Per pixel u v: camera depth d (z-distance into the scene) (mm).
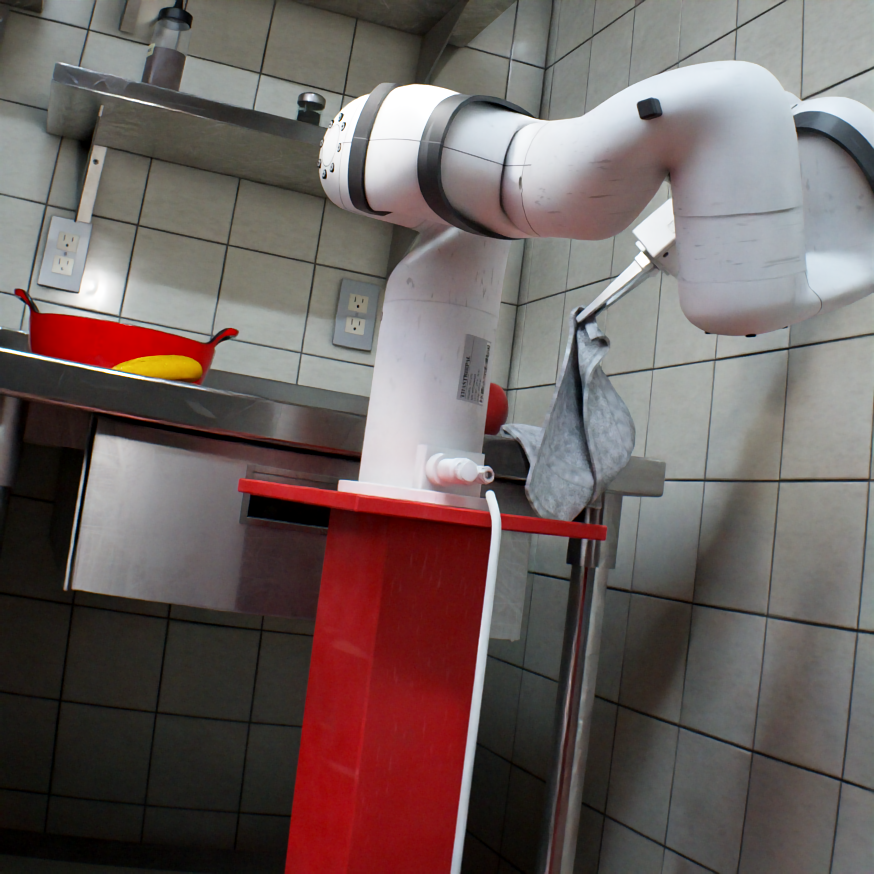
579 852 1428
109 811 1585
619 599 1507
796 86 1398
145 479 981
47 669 1601
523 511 1121
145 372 1224
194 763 1657
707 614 1313
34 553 1635
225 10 1953
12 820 1521
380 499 748
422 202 796
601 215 741
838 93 1314
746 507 1297
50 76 1803
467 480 808
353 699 790
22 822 1527
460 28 2034
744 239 688
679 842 1237
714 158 689
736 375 1382
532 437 1122
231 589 989
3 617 1593
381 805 766
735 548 1297
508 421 1985
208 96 1908
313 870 774
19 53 1789
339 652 824
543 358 1911
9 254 1718
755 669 1203
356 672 796
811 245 772
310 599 1016
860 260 759
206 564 985
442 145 770
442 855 785
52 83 1536
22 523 1638
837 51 1333
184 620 1709
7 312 1698
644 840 1302
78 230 1764
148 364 1231
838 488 1157
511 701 1724
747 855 1121
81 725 1601
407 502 759
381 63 2053
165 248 1825
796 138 710
